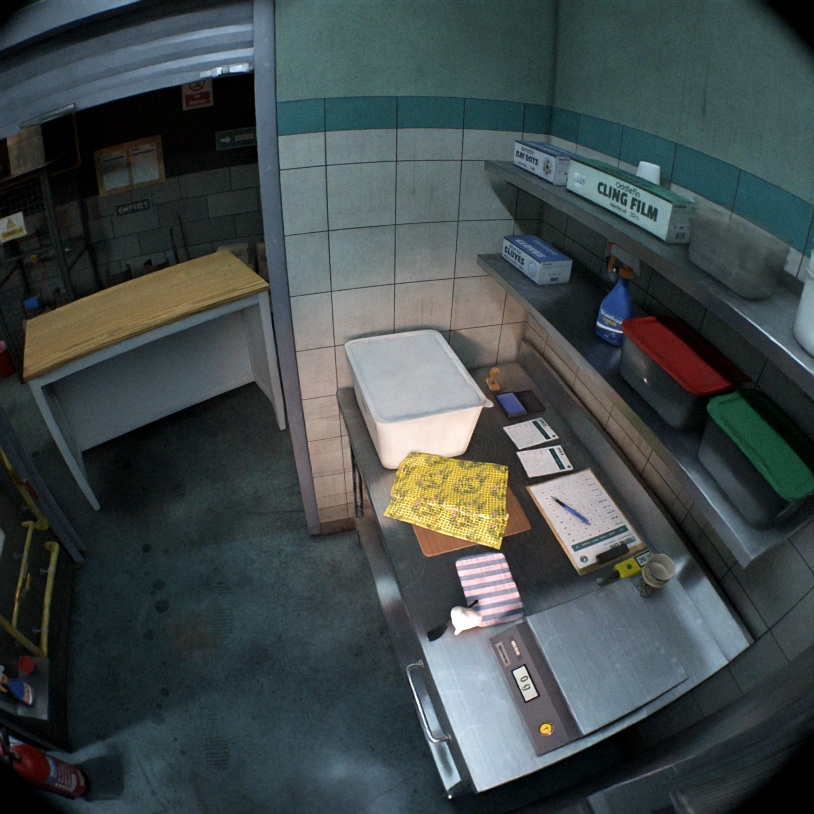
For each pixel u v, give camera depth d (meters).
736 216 0.768
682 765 0.388
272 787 1.245
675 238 0.781
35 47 0.757
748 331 0.563
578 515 1.234
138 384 2.367
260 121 1.134
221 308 2.150
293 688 1.594
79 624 1.672
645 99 0.908
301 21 0.972
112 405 2.318
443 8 1.028
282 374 1.645
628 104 0.972
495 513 1.243
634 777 0.500
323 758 1.364
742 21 0.530
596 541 1.172
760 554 0.584
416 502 1.288
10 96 0.812
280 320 1.523
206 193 3.340
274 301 1.478
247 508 2.311
